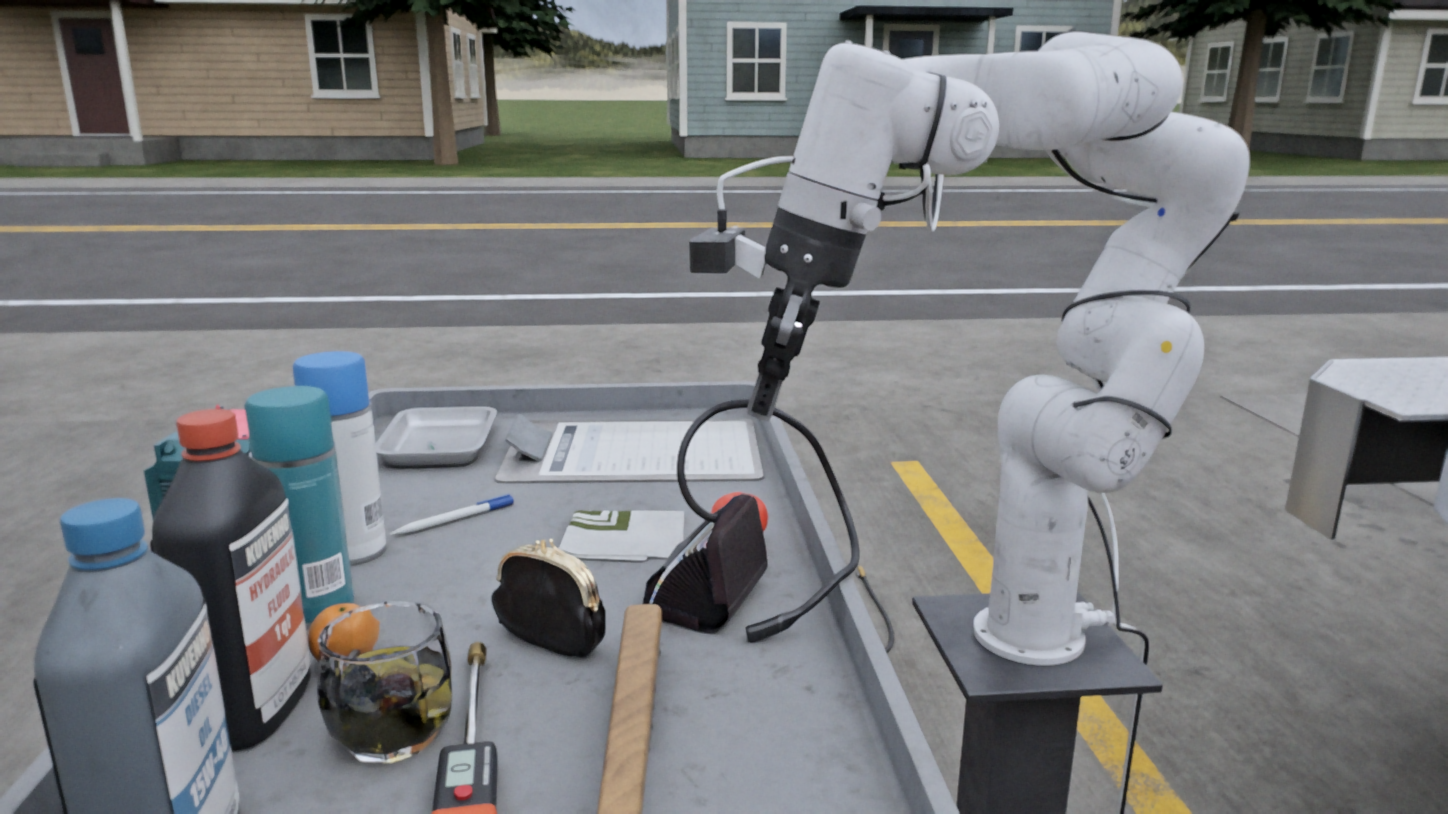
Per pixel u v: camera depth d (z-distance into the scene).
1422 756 1.959
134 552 0.520
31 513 3.049
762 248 0.813
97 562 0.508
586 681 0.774
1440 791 1.860
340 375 0.910
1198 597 2.578
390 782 0.659
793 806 0.639
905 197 0.797
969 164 0.795
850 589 0.836
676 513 1.068
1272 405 4.198
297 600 0.738
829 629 0.851
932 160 0.784
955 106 0.765
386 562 0.968
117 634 0.497
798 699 0.752
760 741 0.703
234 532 0.651
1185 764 1.931
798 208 0.771
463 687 0.765
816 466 3.475
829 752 0.692
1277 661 2.287
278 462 0.801
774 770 0.673
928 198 0.801
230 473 0.663
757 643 0.829
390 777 0.664
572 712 0.735
